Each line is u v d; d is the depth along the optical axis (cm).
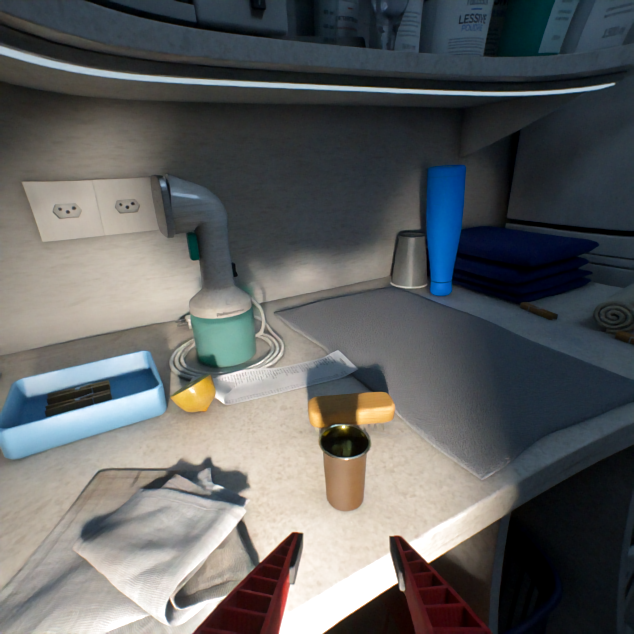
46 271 65.4
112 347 67.1
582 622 78.1
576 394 48.9
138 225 68.5
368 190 89.9
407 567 14.3
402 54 48.3
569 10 68.0
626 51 66.2
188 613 26.4
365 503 35.4
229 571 28.6
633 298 64.4
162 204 48.5
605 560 70.5
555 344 62.5
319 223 86.6
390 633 79.6
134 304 73.6
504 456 39.5
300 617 27.6
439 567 60.1
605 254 90.8
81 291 68.7
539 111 80.2
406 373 55.0
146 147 66.5
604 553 70.2
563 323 69.7
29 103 58.6
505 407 47.1
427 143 93.5
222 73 42.3
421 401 48.6
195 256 55.2
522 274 77.3
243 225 78.6
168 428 46.3
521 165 103.2
